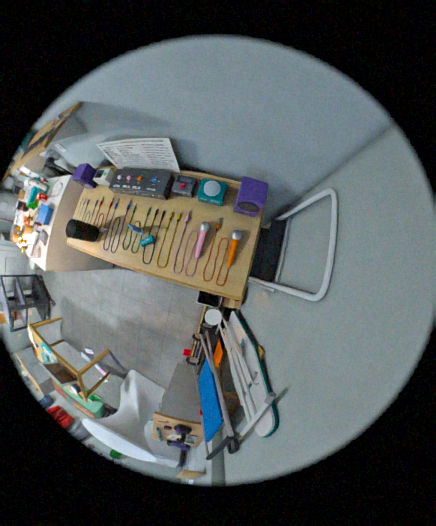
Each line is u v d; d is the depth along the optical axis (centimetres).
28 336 142.7
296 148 40.9
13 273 94.8
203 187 67.8
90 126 35.4
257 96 24.5
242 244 74.1
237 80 20.0
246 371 64.6
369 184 24.7
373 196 23.7
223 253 73.8
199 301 134.8
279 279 80.3
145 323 158.5
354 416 9.2
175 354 157.5
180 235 74.0
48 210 58.6
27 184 38.9
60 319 152.6
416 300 9.0
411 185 9.5
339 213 39.9
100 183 72.1
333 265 40.0
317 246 51.4
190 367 144.6
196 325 159.0
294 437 18.6
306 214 64.5
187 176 68.1
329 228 45.2
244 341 81.8
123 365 155.7
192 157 64.0
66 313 156.8
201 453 49.3
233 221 74.4
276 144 42.8
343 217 37.7
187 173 71.1
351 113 14.9
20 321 126.6
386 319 15.8
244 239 74.2
